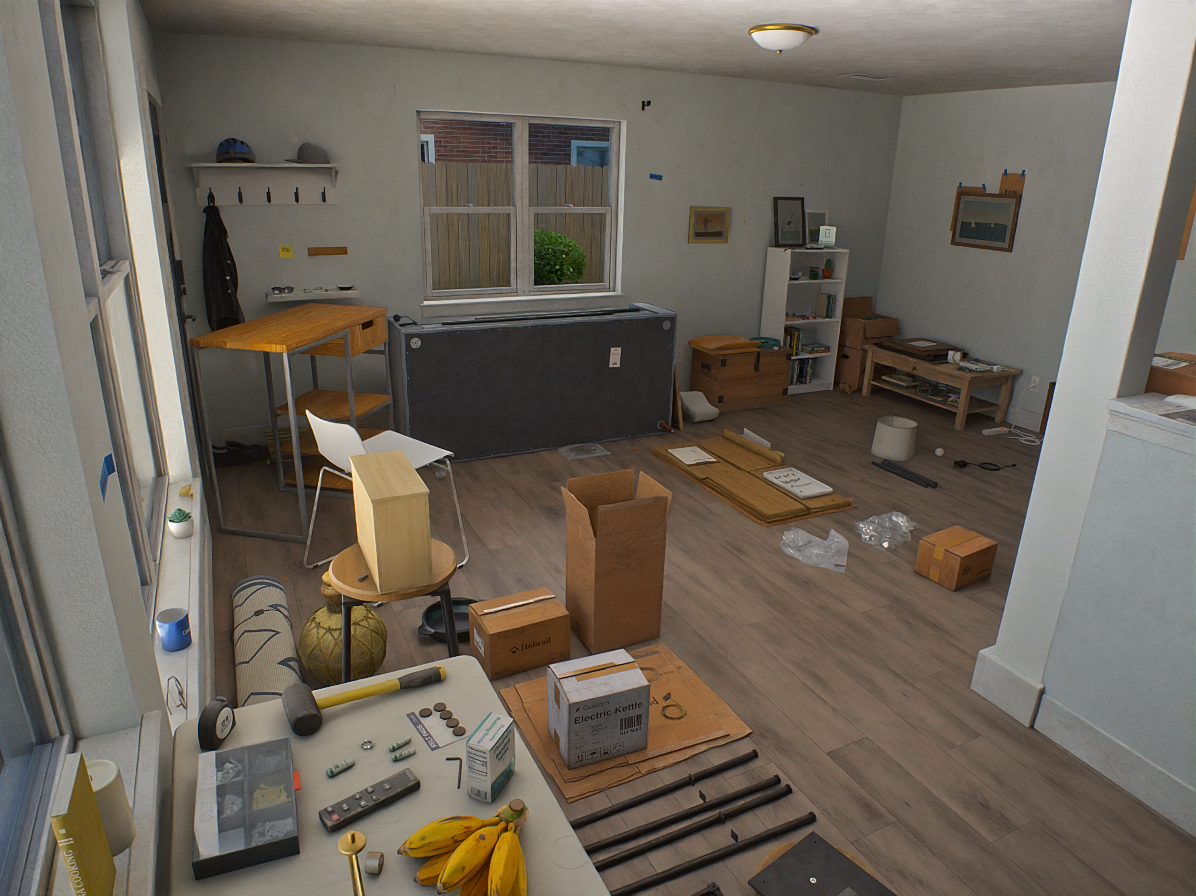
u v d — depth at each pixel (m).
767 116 5.892
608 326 4.942
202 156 4.340
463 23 3.812
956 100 5.943
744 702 2.678
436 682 1.575
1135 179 2.069
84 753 1.166
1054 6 2.949
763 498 4.249
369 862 1.122
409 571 1.911
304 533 3.696
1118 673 2.286
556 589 3.378
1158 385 2.280
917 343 6.169
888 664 2.903
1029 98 5.396
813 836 2.076
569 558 3.010
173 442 3.144
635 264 5.790
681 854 2.060
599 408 5.102
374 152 4.745
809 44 4.126
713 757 2.417
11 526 1.032
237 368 4.783
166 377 3.057
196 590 2.391
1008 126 5.577
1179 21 1.907
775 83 5.833
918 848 2.086
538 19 3.676
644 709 2.363
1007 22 3.301
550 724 2.453
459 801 1.275
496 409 4.777
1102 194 2.158
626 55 4.755
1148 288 2.109
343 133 4.633
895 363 6.156
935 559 3.479
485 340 4.605
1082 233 5.190
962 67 4.665
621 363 5.068
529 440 4.945
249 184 4.478
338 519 3.981
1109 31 3.338
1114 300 2.169
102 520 1.177
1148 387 2.306
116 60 2.658
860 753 2.443
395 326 4.470
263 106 4.398
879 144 6.452
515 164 5.270
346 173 4.712
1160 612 2.153
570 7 3.386
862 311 6.812
